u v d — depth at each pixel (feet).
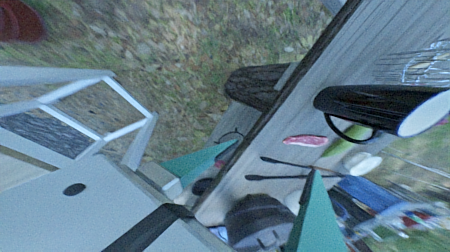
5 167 0.698
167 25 2.372
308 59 0.858
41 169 0.750
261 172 1.356
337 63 0.863
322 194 0.250
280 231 1.378
